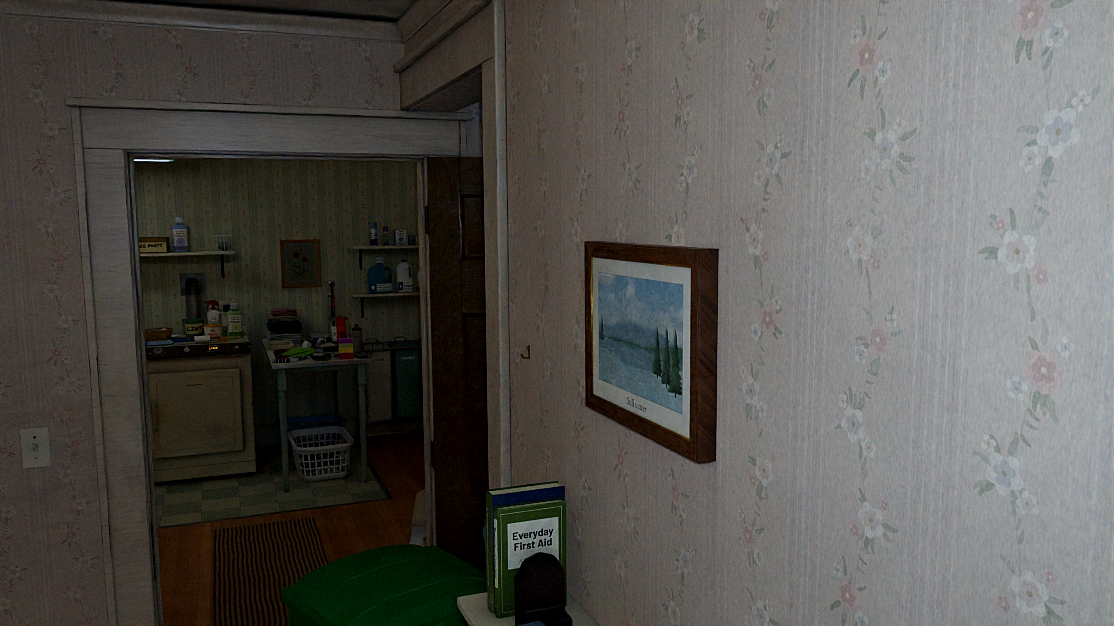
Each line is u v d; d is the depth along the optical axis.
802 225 0.916
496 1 1.769
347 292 7.043
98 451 2.483
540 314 1.678
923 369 0.768
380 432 7.252
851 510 0.866
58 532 2.492
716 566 1.114
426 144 2.745
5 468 2.424
